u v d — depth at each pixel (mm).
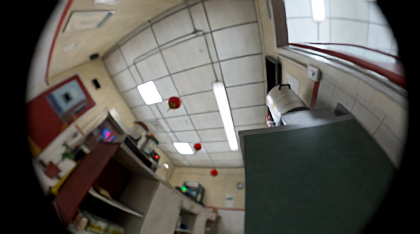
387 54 390
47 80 1044
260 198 240
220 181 4251
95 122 2238
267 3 998
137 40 2106
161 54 2271
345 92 361
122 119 3119
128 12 1171
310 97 700
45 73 846
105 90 2601
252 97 2603
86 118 2000
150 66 2470
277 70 1227
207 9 1671
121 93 3103
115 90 2942
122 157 1004
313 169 248
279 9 917
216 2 1580
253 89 2483
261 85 2398
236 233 2526
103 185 886
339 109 404
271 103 806
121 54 2330
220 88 2510
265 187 259
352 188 155
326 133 319
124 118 3198
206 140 3752
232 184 4023
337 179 194
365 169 166
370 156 180
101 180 884
